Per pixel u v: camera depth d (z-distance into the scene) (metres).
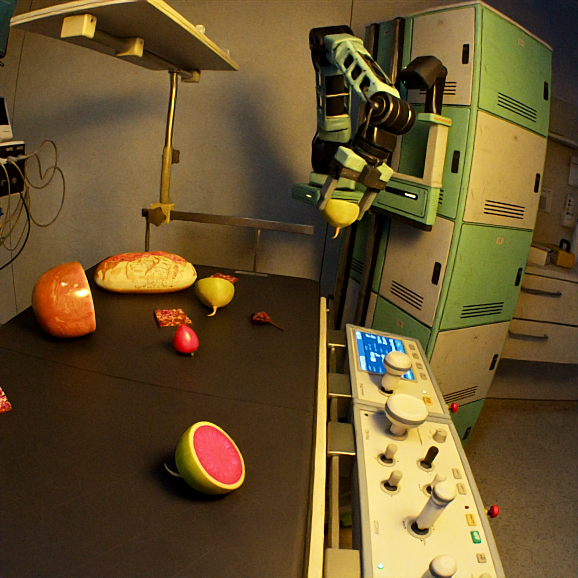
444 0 1.510
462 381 1.238
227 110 1.803
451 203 1.013
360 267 1.419
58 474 0.390
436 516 0.433
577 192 1.722
